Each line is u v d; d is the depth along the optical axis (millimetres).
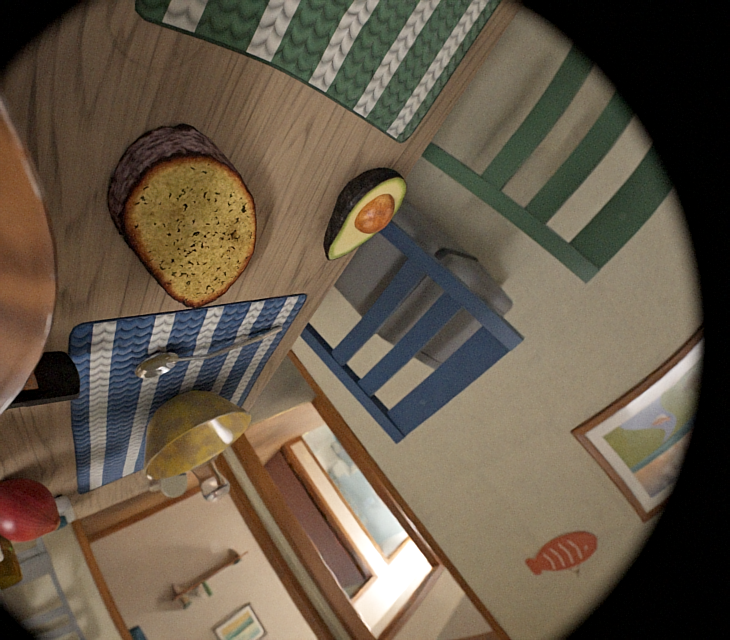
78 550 2002
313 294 450
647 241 971
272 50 188
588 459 1188
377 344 1777
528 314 1280
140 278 266
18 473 359
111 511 2925
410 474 1757
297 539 2568
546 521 1317
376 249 1150
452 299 747
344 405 1995
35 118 147
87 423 366
